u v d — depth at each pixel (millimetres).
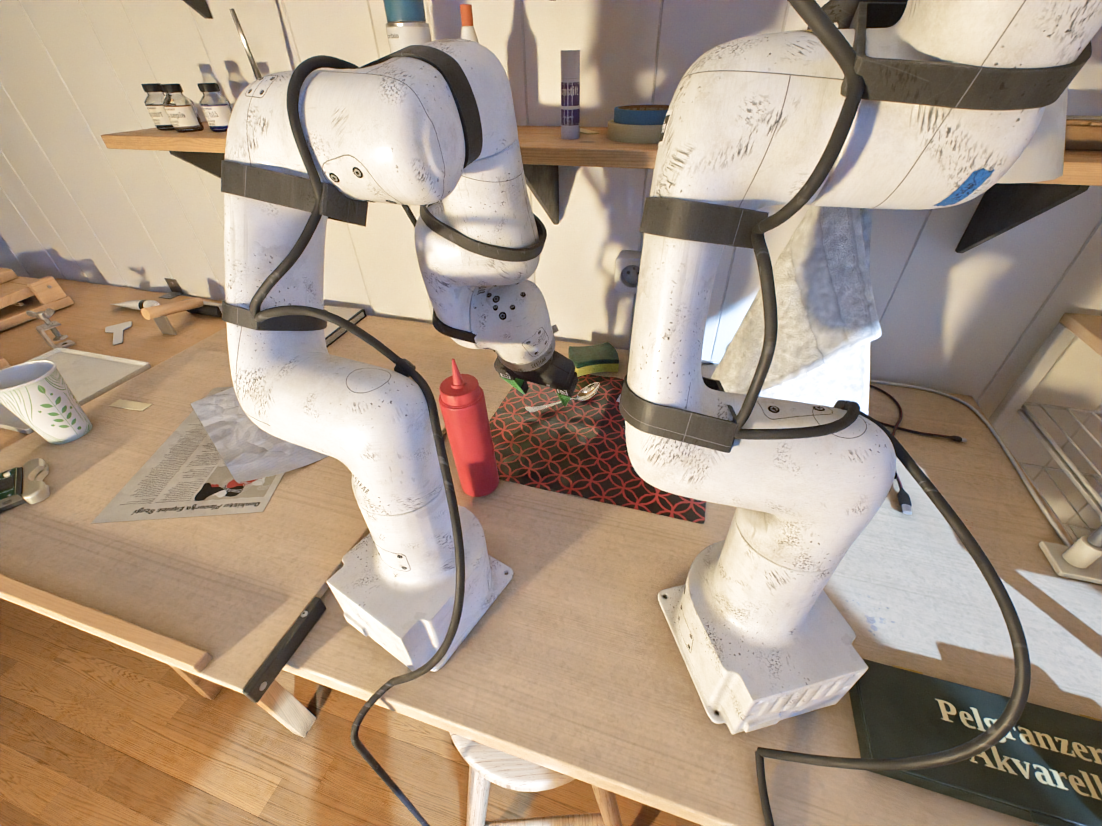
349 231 966
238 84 846
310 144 296
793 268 501
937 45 189
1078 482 620
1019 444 821
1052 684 424
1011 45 177
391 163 284
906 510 575
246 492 608
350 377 338
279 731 1044
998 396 783
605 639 464
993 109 193
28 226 1258
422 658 433
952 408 750
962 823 349
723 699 397
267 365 354
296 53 783
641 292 282
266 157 314
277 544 542
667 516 586
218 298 1206
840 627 393
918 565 524
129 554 535
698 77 233
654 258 264
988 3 172
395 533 388
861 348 552
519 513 594
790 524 311
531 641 464
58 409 669
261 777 978
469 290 515
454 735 623
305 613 467
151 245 1162
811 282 497
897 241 692
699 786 370
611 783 374
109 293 1242
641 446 307
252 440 690
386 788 959
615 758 385
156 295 1225
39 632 1237
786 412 296
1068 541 545
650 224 261
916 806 358
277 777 977
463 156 324
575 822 780
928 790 365
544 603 496
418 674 378
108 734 1045
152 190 1054
